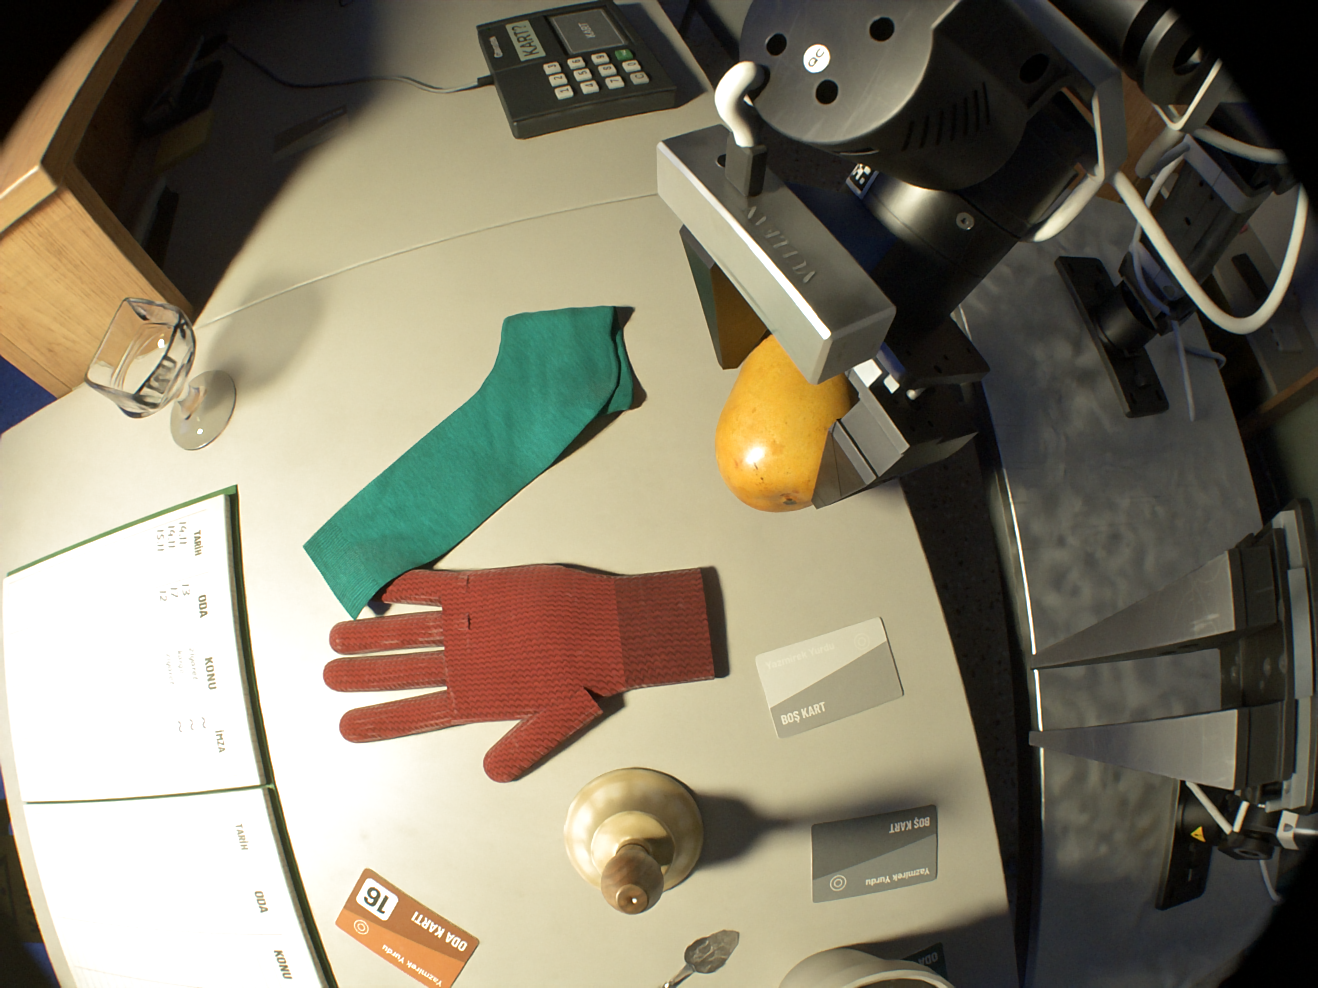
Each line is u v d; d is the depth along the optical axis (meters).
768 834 0.372
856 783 0.381
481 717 0.374
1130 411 0.517
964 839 0.368
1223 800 0.361
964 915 0.353
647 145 0.517
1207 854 0.396
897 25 0.107
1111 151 0.146
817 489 0.295
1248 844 0.295
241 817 0.354
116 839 0.340
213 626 0.389
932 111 0.118
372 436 0.439
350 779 0.376
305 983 0.323
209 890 0.337
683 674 0.389
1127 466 0.511
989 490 0.538
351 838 0.366
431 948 0.346
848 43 0.118
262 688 0.390
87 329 0.400
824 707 0.393
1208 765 0.134
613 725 0.390
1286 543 0.132
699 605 0.398
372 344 0.460
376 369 0.454
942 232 0.188
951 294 0.208
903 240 0.196
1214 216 0.289
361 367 0.454
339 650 0.386
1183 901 0.384
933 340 0.227
